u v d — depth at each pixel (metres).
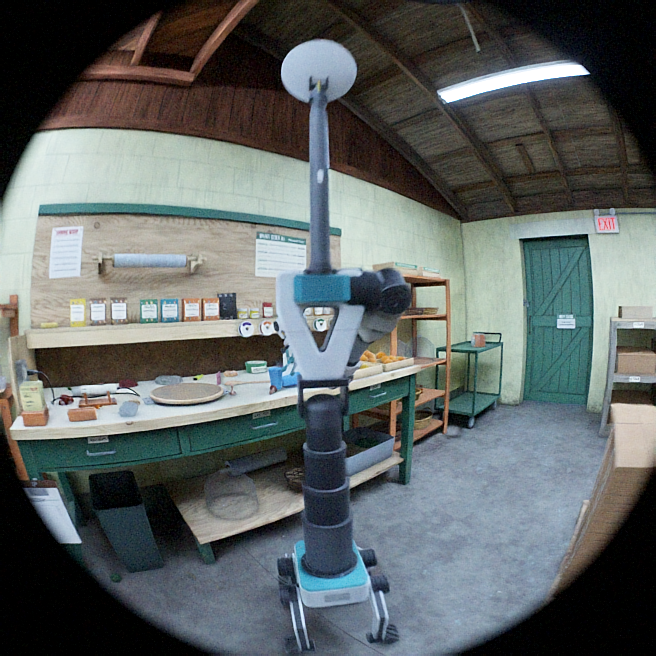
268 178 2.179
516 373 3.642
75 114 1.163
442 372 3.781
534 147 2.555
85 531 1.100
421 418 3.162
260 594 1.025
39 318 1.159
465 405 3.412
